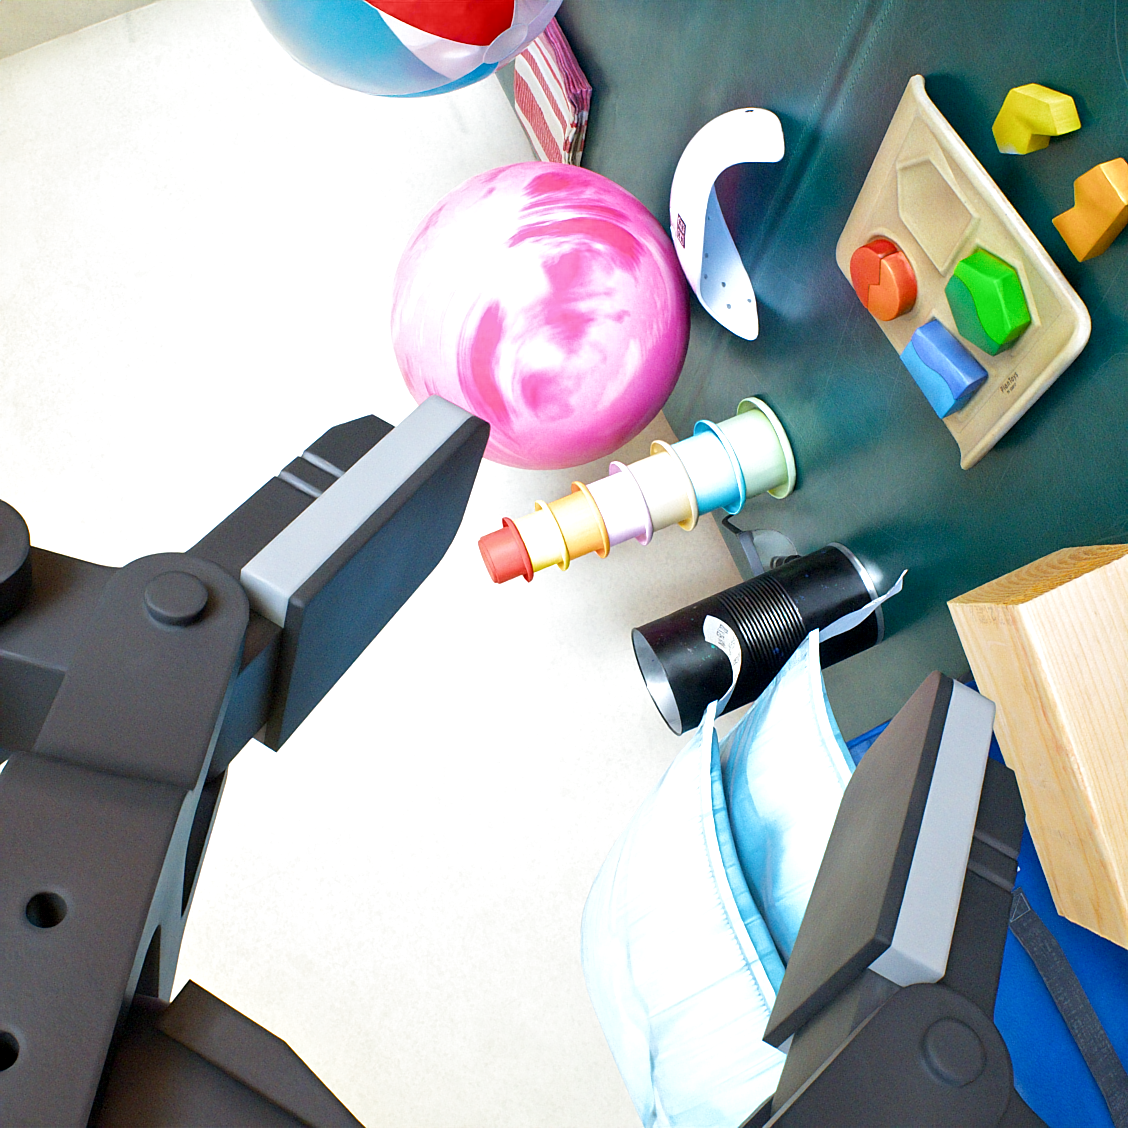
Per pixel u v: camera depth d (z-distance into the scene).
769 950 0.674
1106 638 0.570
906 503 0.840
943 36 0.576
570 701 1.514
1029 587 0.594
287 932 1.419
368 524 0.104
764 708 0.714
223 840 1.442
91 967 0.063
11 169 1.662
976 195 0.584
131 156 1.678
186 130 1.694
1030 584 0.602
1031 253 0.564
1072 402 0.601
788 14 0.718
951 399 0.673
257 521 0.106
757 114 0.780
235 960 1.406
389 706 1.498
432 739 1.491
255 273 1.640
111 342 1.601
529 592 1.547
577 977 1.427
